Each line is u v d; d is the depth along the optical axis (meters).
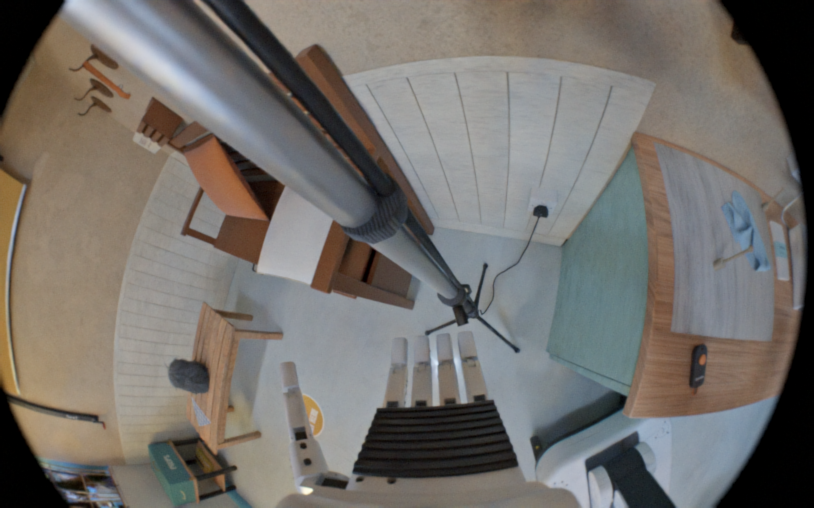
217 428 0.910
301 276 0.752
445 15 0.263
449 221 1.111
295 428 0.118
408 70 0.396
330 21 0.309
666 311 0.212
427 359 0.189
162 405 1.112
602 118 0.323
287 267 0.773
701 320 0.168
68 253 0.545
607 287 0.437
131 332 0.973
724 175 0.167
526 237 1.007
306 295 1.410
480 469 0.070
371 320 1.208
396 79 0.430
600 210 0.540
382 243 0.107
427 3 0.248
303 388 1.226
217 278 1.635
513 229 0.980
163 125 0.617
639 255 0.311
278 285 1.526
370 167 0.072
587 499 0.320
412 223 0.111
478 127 0.502
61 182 0.433
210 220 1.515
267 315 1.489
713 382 0.113
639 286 0.295
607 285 0.439
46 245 0.379
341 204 0.075
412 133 0.597
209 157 0.759
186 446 1.217
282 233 0.797
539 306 0.933
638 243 0.319
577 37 0.206
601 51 0.204
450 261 1.151
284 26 0.320
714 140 0.155
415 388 0.160
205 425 0.954
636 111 0.258
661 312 0.217
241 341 1.523
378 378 1.098
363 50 0.372
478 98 0.419
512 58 0.299
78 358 0.539
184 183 1.266
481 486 0.062
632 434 0.380
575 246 0.760
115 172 0.787
